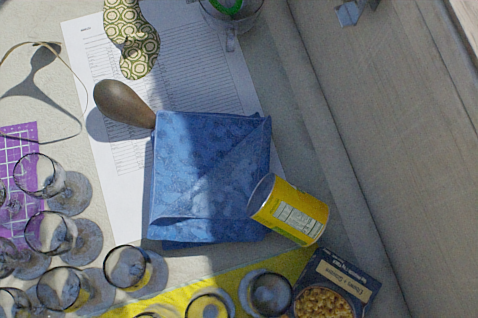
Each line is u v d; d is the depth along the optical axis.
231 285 0.753
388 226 0.725
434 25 0.423
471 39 0.394
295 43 0.856
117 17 0.862
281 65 0.844
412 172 0.593
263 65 0.844
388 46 0.555
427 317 0.685
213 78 0.837
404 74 0.538
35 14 0.868
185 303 0.747
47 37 0.857
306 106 0.827
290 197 0.696
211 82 0.836
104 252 0.767
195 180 0.755
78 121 0.820
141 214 0.780
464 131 0.428
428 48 0.443
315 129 0.817
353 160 0.788
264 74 0.840
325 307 0.697
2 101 0.828
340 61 0.712
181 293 0.750
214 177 0.739
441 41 0.420
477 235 0.492
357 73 0.665
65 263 0.763
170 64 0.844
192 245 0.759
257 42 0.855
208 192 0.741
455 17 0.401
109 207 0.783
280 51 0.852
